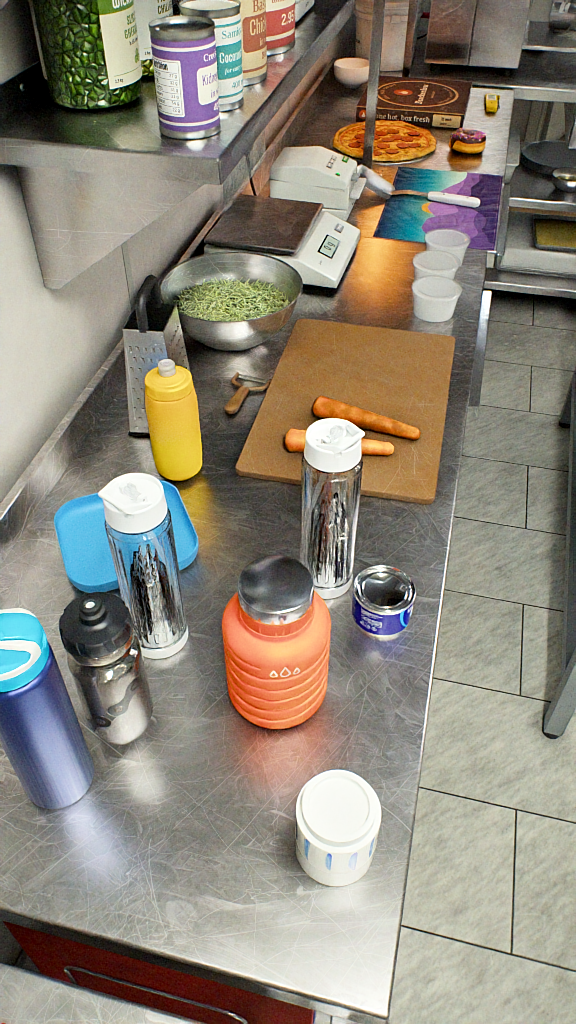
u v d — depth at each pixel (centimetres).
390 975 68.9
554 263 311.3
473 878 161.3
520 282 310.4
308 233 161.7
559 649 202.5
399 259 166.5
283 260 154.2
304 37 121.7
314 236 161.2
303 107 227.5
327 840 68.7
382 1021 67.4
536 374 292.2
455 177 203.5
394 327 146.8
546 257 310.8
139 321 110.0
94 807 80.0
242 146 92.7
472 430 268.2
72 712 74.0
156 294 114.9
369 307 152.1
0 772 82.8
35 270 108.4
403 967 149.5
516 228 325.1
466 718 188.1
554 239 316.1
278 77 106.7
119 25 91.4
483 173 205.7
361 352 138.5
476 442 263.5
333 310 151.3
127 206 99.6
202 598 99.8
